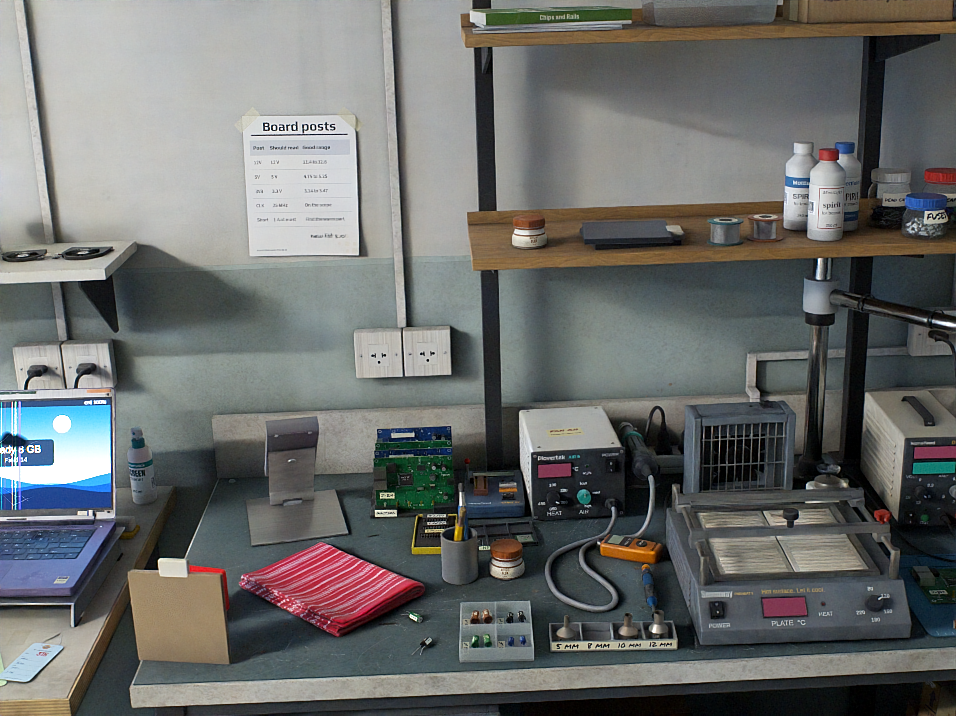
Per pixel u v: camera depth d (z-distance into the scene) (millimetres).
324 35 2032
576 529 1977
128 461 2153
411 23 2031
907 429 1928
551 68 2061
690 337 2211
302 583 1805
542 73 2063
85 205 2102
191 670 1605
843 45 2066
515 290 2174
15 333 2165
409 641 1660
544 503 1988
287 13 2019
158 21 2016
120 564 1948
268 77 2049
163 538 2292
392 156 2086
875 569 1650
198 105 2059
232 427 2198
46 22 2010
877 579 1635
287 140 2077
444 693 1590
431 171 2106
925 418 1942
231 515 2068
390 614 1732
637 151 2108
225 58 2037
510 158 2104
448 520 2002
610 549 1872
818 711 2456
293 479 2055
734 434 1948
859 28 1719
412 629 1691
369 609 1703
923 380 2252
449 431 2151
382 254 2146
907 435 1904
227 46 2032
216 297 2158
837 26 1717
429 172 2106
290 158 2085
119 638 2352
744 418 1921
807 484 1962
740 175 2126
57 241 2119
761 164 2122
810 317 2057
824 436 2243
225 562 1901
